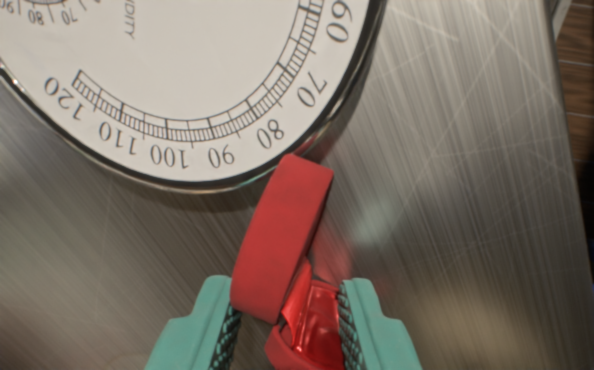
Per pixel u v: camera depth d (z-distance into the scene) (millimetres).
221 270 141
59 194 132
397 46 96
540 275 125
